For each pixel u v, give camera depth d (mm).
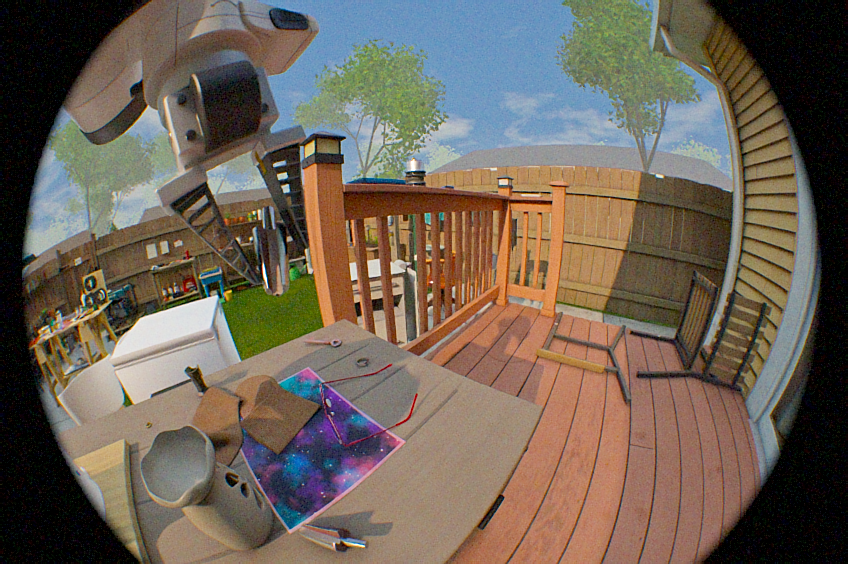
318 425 269
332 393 334
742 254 564
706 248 1334
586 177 2195
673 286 1735
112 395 396
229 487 103
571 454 603
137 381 464
